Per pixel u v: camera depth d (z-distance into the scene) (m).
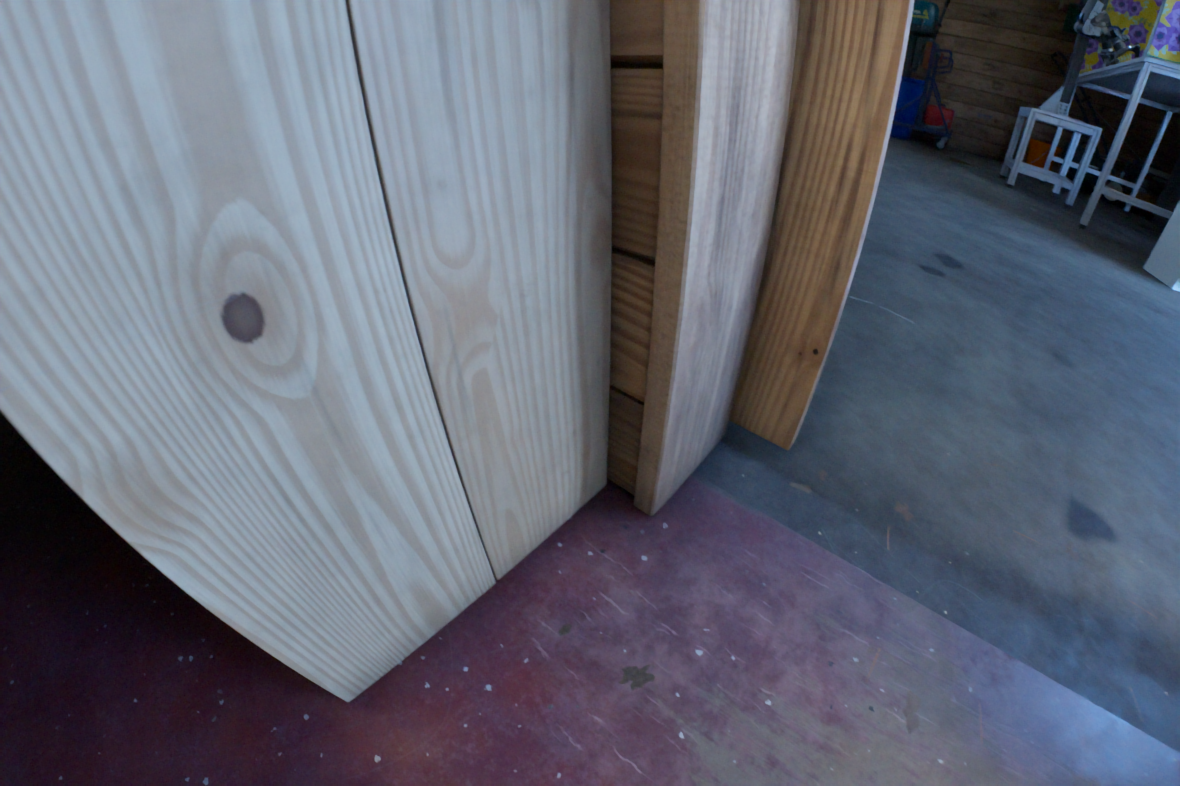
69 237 0.092
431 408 0.243
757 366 0.442
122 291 0.111
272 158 0.132
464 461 0.283
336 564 0.234
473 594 0.361
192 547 0.162
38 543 0.383
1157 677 0.204
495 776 0.256
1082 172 1.496
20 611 0.309
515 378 0.286
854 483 0.437
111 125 0.089
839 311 0.350
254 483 0.177
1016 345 0.624
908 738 0.240
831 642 0.312
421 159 0.176
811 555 0.378
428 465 0.259
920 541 0.371
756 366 0.443
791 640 0.319
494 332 0.255
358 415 0.208
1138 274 0.946
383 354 0.205
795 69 0.272
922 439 0.476
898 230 1.076
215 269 0.133
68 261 0.094
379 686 0.306
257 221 0.138
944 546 0.362
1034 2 1.938
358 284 0.181
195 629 0.329
